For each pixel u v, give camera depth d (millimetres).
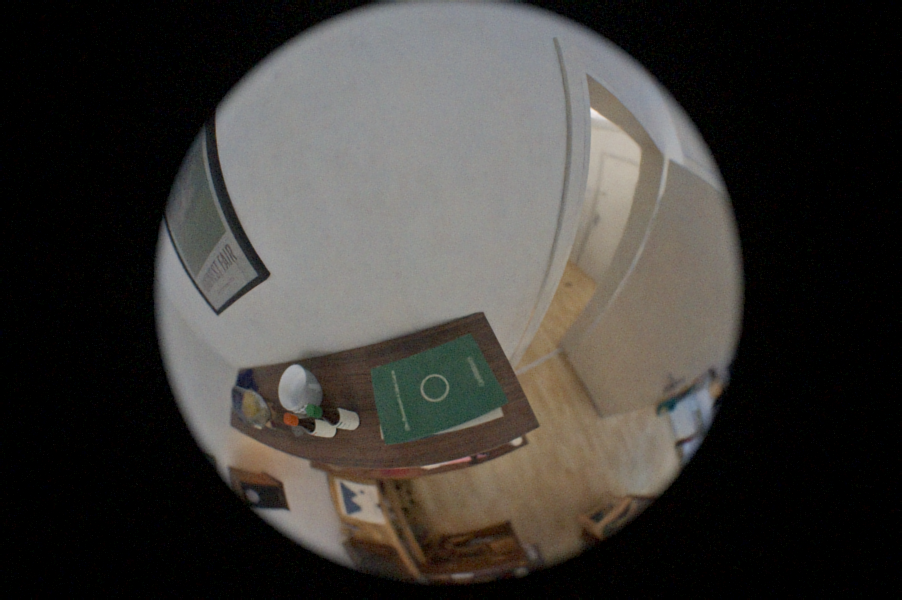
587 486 419
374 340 404
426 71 88
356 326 352
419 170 191
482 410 215
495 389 236
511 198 253
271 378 310
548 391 1338
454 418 211
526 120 157
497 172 216
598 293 1030
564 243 343
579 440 857
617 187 1247
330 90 69
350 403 289
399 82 94
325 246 216
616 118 160
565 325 1837
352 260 249
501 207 261
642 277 585
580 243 2379
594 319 1115
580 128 152
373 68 66
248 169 77
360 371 349
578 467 642
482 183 225
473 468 928
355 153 148
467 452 210
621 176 1098
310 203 166
